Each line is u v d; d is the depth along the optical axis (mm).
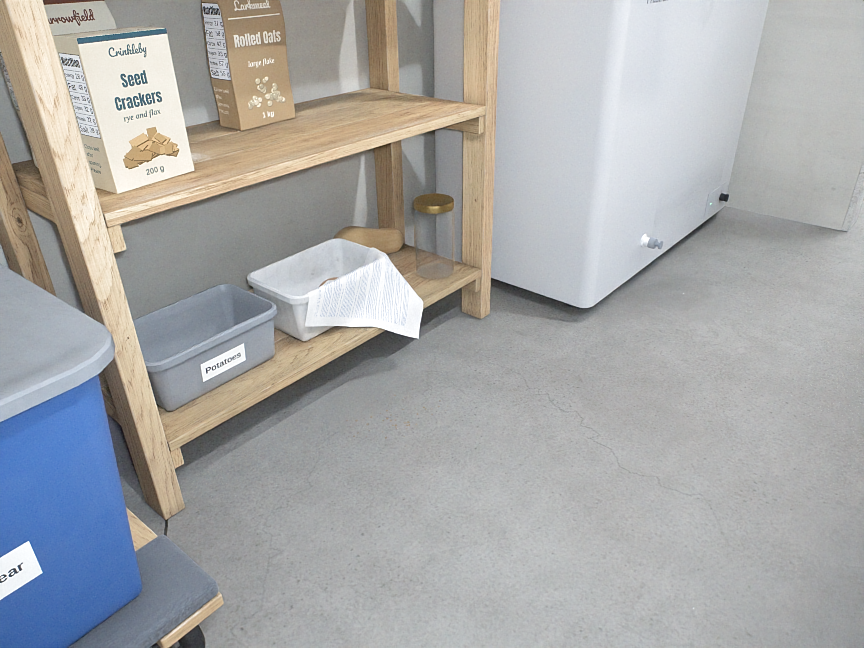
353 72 1534
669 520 1060
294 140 1147
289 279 1385
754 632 886
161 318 1185
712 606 922
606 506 1088
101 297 869
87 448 654
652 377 1410
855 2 1856
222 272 1432
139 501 1113
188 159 984
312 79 1452
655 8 1350
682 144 1711
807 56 1981
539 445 1223
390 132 1187
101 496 690
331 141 1138
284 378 1179
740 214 2247
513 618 910
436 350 1517
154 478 1028
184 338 1229
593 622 902
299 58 1409
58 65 744
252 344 1174
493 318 1643
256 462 1194
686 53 1544
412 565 990
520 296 1744
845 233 2088
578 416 1297
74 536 682
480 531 1046
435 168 1730
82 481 664
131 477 1164
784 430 1251
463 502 1101
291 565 993
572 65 1362
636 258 1718
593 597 937
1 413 550
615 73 1321
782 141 2116
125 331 911
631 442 1227
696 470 1160
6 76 942
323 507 1095
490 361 1473
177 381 1074
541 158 1499
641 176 1571
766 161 2171
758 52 2062
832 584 950
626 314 1651
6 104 1025
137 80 885
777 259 1925
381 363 1472
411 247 1684
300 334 1272
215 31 1135
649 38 1372
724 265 1894
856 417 1282
